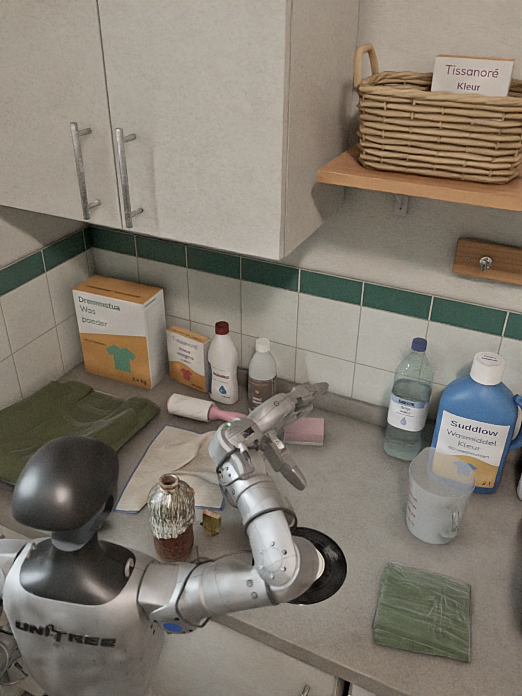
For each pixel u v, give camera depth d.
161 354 1.615
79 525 0.741
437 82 1.015
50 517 0.728
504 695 0.938
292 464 0.901
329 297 1.397
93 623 0.817
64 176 1.146
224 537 1.191
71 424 1.437
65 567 0.816
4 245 1.377
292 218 1.036
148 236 1.551
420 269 1.280
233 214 1.026
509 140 0.900
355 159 1.061
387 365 1.415
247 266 1.454
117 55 0.981
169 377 1.652
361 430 1.472
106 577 0.828
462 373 1.342
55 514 0.727
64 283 1.573
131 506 1.250
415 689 0.944
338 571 1.125
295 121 0.952
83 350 1.632
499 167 0.923
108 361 1.615
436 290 1.286
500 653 0.995
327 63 1.017
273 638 1.023
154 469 1.347
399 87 1.079
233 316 1.543
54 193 1.176
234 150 0.971
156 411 1.495
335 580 1.109
